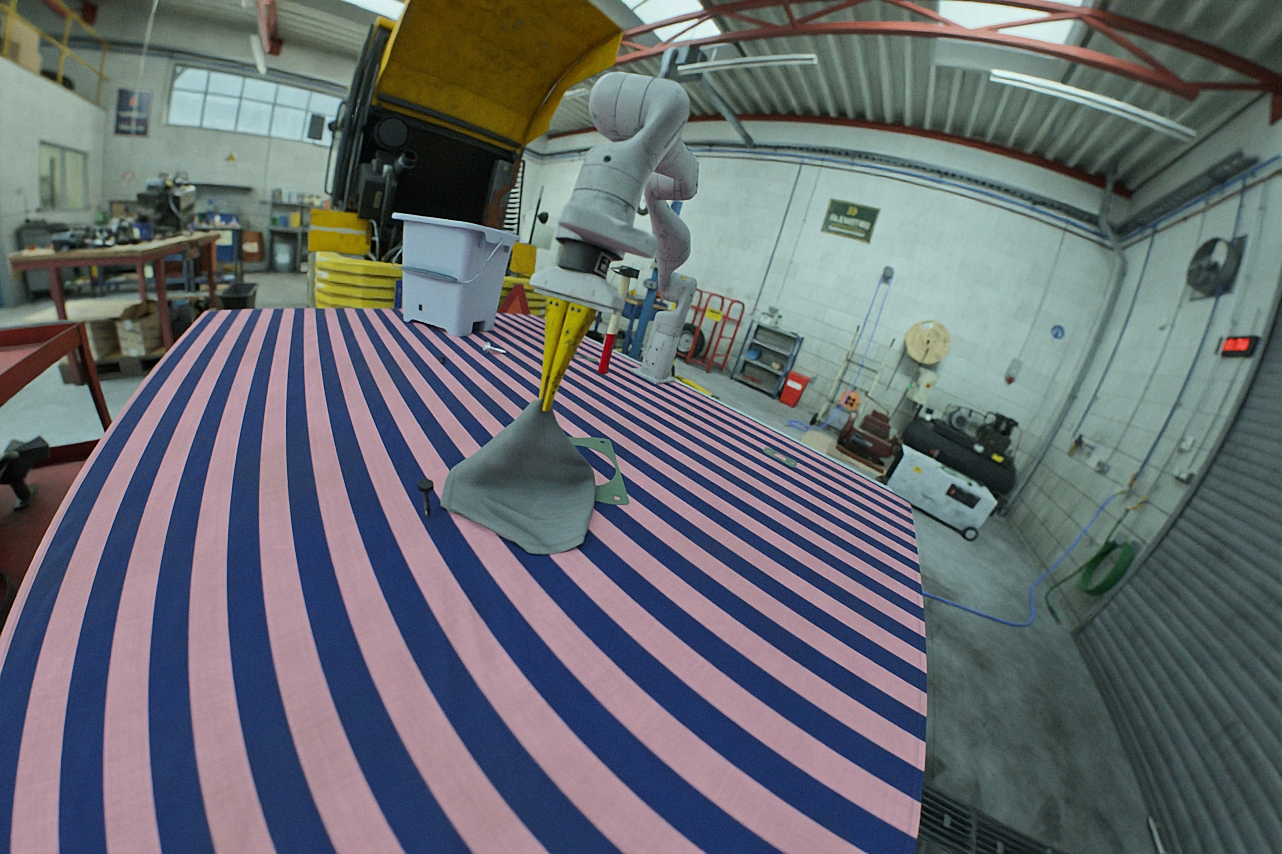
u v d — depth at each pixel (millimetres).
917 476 2485
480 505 364
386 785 111
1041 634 1216
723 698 230
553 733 178
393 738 138
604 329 6230
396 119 1429
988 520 2719
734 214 5036
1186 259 959
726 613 319
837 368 4453
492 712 178
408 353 715
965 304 3263
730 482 585
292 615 174
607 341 928
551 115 1997
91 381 294
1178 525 754
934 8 1398
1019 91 1714
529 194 8139
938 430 3232
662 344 996
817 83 3228
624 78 253
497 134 2038
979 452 2946
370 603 215
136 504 152
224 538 190
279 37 2535
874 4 1663
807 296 4566
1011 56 1483
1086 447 1938
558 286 322
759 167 4620
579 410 694
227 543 188
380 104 1407
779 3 2019
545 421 370
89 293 1405
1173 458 948
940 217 3244
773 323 4954
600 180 277
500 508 372
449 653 207
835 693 243
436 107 1649
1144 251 1472
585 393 791
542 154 7580
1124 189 1651
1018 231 2666
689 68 2700
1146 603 852
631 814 138
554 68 1796
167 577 131
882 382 4084
